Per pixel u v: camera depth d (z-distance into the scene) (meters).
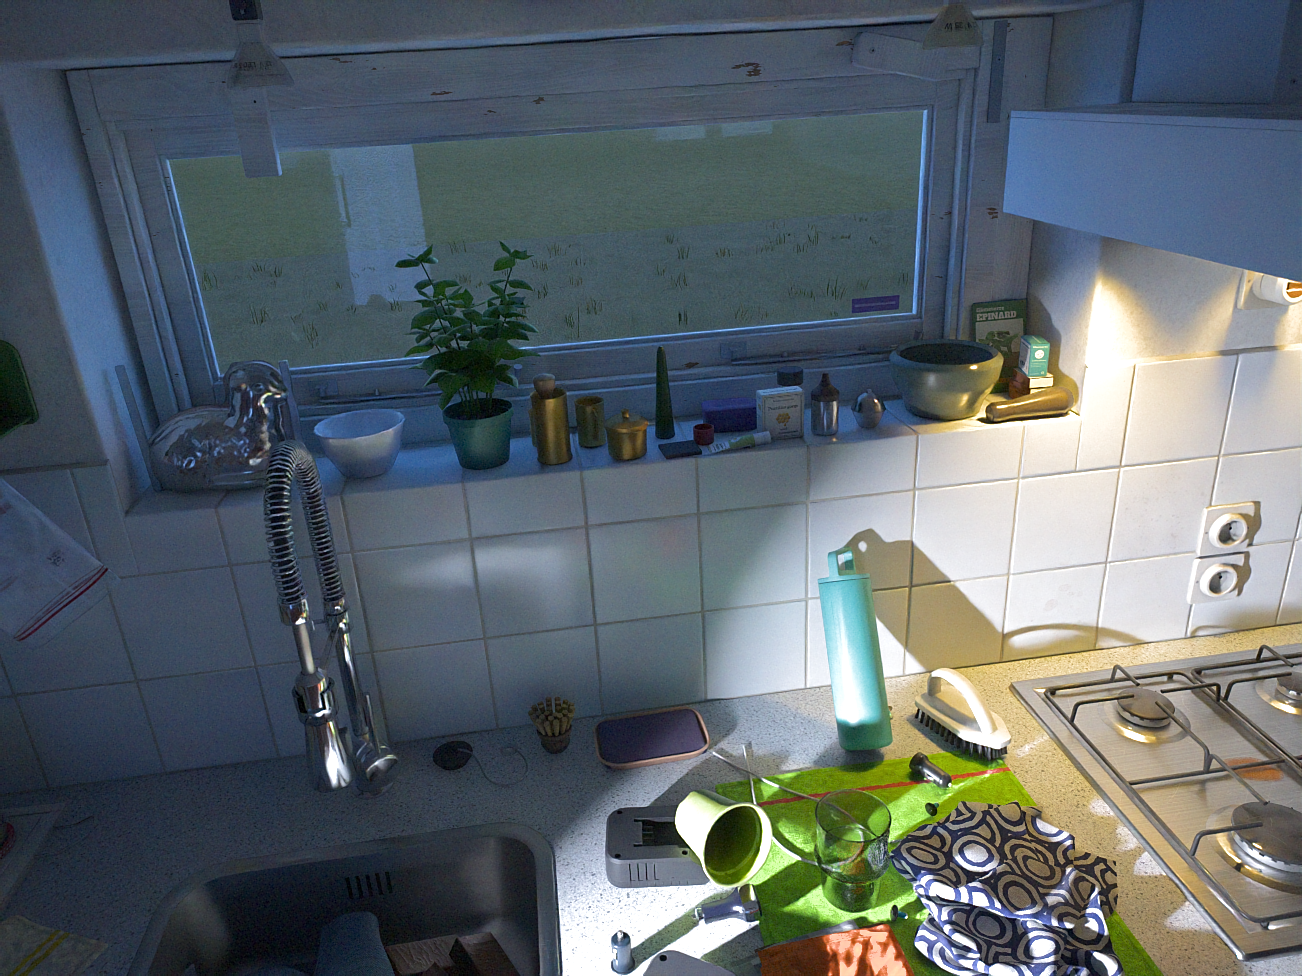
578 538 1.275
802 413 1.293
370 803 1.242
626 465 1.246
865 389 1.437
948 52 1.253
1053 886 1.040
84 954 1.039
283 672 1.288
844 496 1.310
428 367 1.197
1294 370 1.334
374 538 1.234
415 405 1.361
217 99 1.170
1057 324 1.357
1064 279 1.327
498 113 1.254
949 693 1.338
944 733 1.308
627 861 1.073
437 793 1.253
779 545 1.323
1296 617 1.504
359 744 1.219
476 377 1.205
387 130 1.243
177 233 1.263
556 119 1.267
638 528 1.282
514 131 1.274
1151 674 1.384
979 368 1.280
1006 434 1.308
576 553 1.283
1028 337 1.365
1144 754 1.242
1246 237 0.800
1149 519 1.394
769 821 1.056
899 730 1.319
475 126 1.256
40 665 1.234
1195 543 1.422
